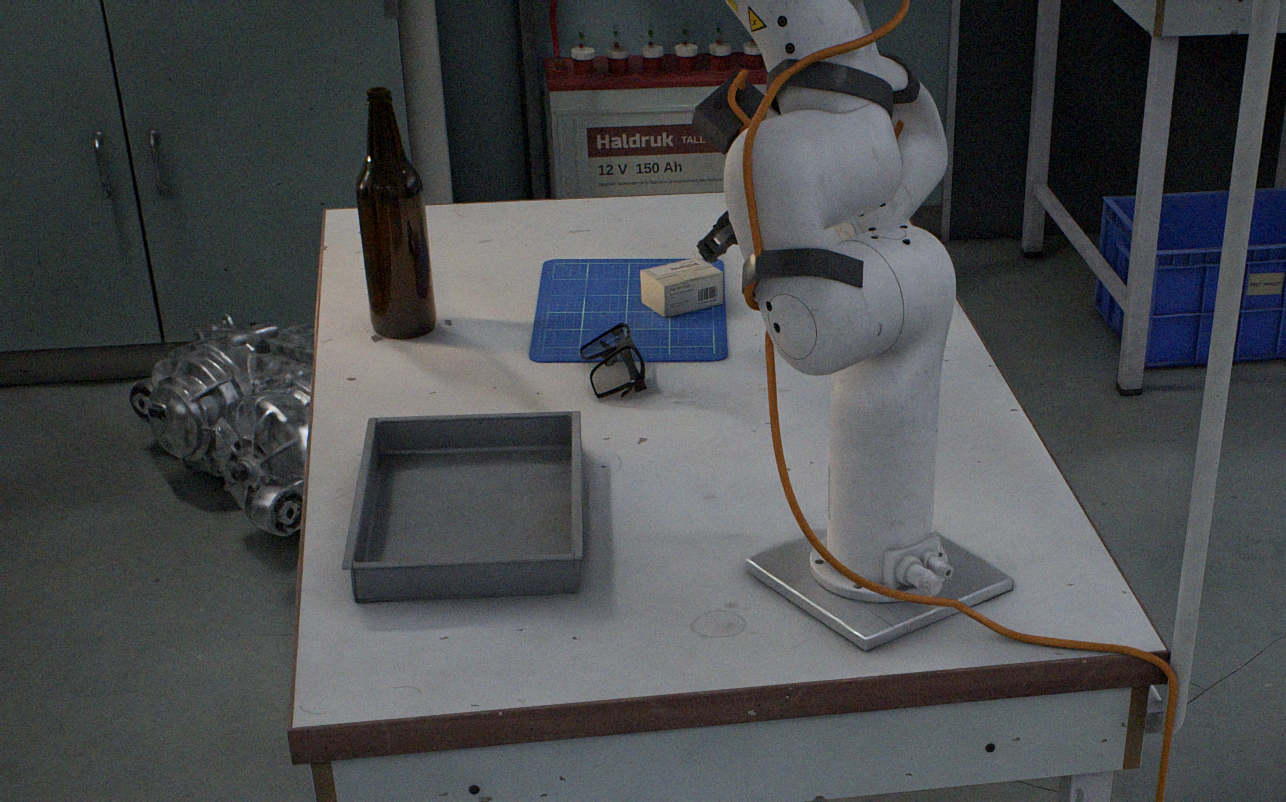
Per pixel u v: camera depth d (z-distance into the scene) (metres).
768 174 1.564
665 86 4.068
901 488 1.738
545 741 1.685
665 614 1.780
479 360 2.215
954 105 4.486
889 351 1.684
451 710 1.646
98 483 3.566
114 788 2.820
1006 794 2.866
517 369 2.199
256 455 3.253
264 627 3.183
